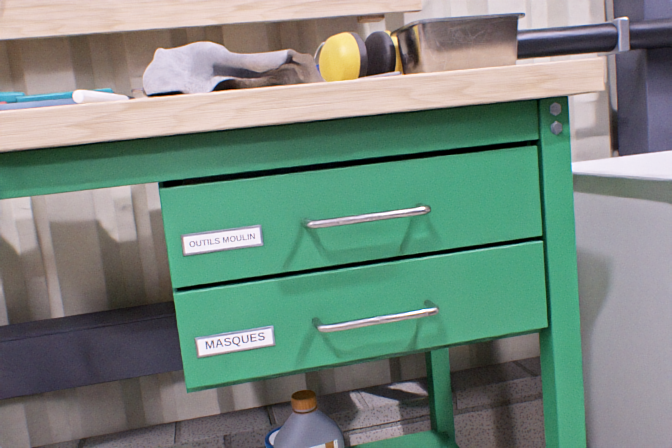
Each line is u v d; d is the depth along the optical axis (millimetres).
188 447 1359
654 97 1482
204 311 758
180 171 737
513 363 1592
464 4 1528
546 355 876
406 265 801
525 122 814
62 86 1337
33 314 1415
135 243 1441
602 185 1096
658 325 1018
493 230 819
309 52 1449
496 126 807
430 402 1406
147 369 1325
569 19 1543
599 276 1152
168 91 797
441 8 1477
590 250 1165
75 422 1438
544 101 811
